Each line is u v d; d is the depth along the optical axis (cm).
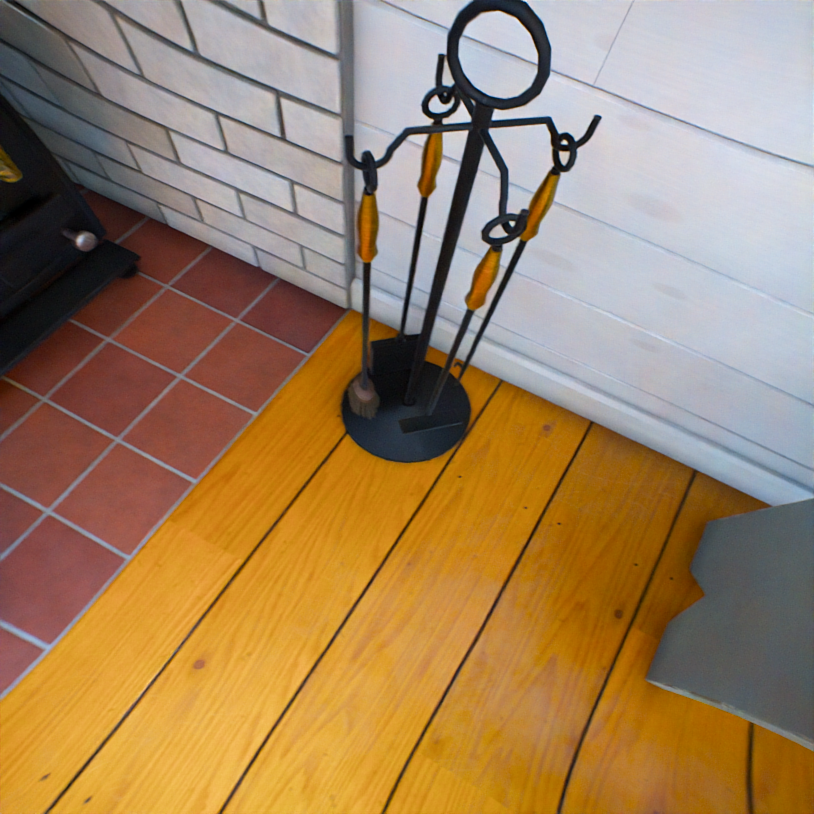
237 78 60.6
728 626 66.8
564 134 39.7
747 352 63.9
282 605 76.3
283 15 50.7
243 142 70.1
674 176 48.9
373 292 90.9
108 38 65.6
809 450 74.4
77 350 89.9
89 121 83.0
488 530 83.7
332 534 81.2
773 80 39.9
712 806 71.4
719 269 55.5
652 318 66.7
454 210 43.7
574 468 89.5
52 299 79.2
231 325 94.9
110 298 94.8
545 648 77.0
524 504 86.0
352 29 51.0
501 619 78.2
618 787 70.7
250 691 71.2
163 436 84.9
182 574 76.9
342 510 82.9
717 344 65.2
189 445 84.6
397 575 79.5
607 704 74.5
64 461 81.7
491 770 69.9
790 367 62.7
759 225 49.1
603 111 46.8
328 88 55.7
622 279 63.3
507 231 35.6
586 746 72.1
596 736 72.7
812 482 80.8
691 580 83.2
